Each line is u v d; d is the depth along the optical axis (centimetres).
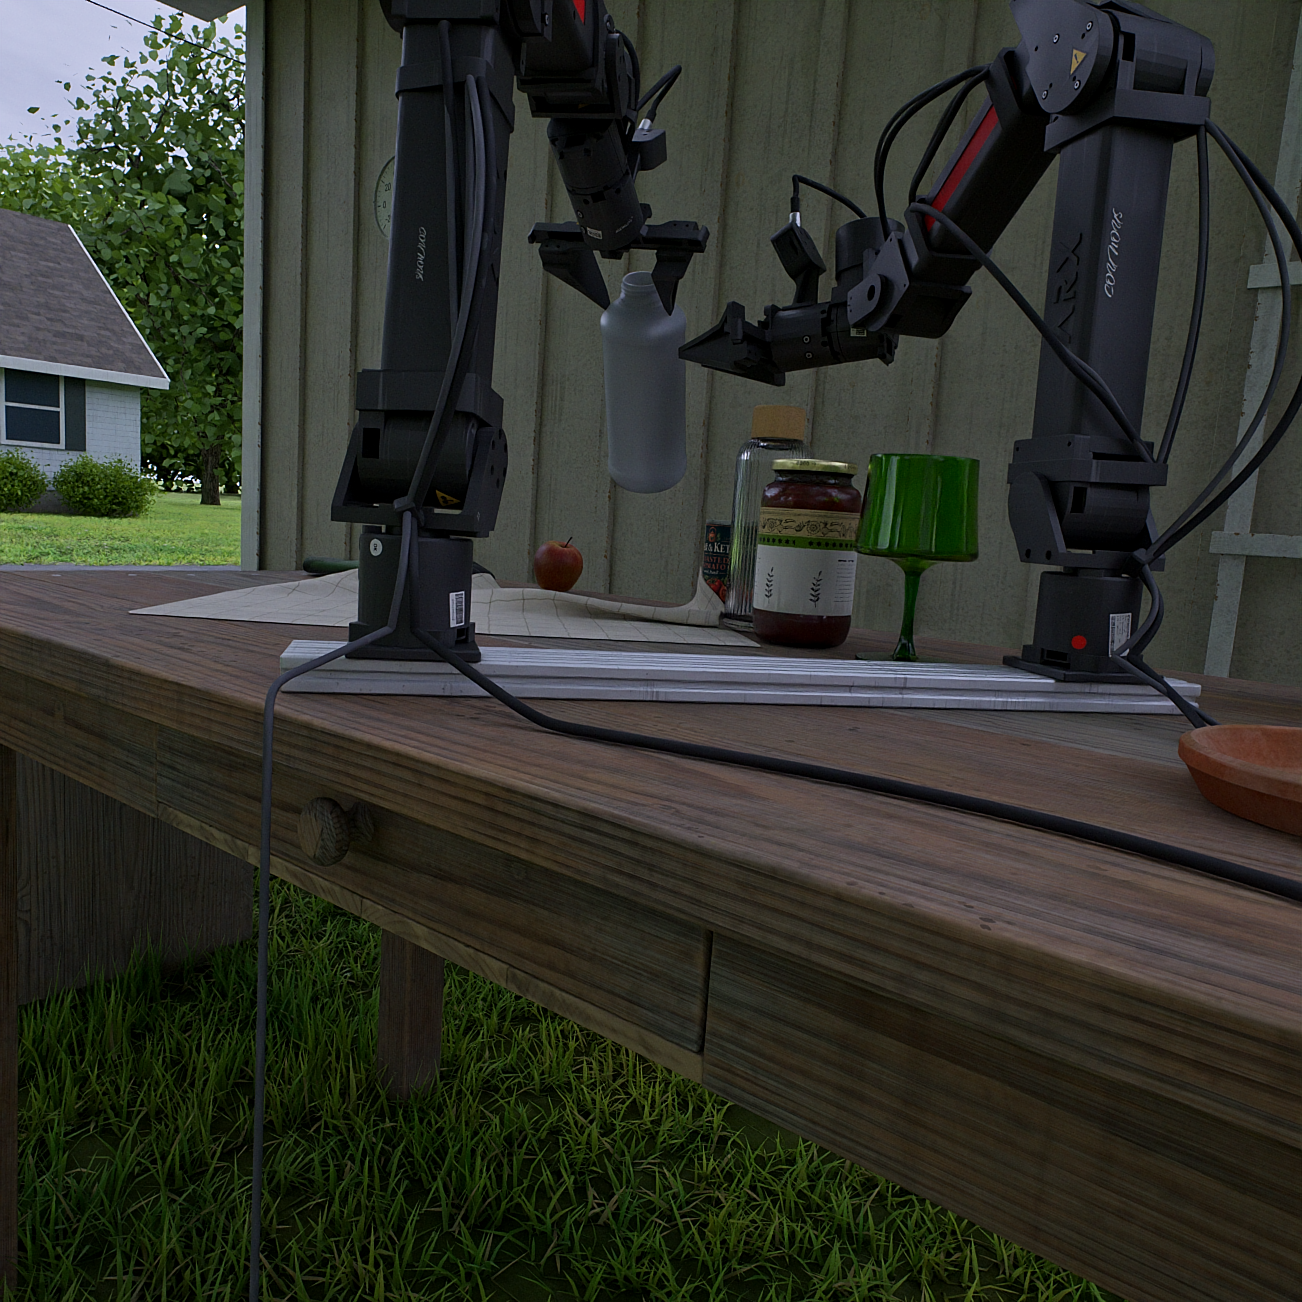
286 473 322.0
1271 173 152.6
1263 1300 31.3
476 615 96.4
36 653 69.3
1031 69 68.5
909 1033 38.1
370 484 58.2
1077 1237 34.7
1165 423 164.9
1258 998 25.8
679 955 44.6
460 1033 156.7
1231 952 28.6
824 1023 40.3
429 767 44.0
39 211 3192.9
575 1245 122.1
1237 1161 31.5
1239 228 157.1
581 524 245.2
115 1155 131.0
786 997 41.4
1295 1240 30.7
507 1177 134.8
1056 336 67.9
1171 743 58.1
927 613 191.8
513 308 255.2
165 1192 127.6
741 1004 42.8
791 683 61.5
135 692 60.7
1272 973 27.4
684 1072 45.1
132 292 3131.0
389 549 55.7
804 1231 126.7
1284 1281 30.9
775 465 90.0
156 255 3048.2
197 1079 142.9
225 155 3166.0
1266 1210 31.1
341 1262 115.3
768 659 66.5
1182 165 161.4
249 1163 134.4
